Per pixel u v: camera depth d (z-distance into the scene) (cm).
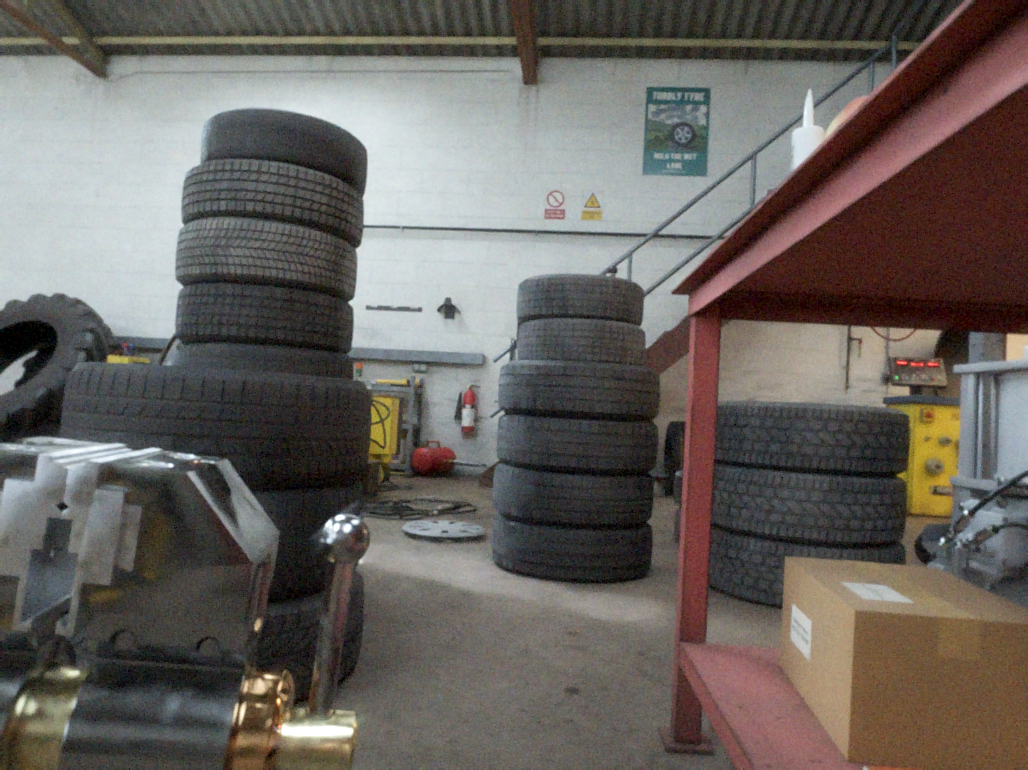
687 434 136.2
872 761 86.9
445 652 177.1
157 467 66.1
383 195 682.8
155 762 64.9
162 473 65.5
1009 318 136.3
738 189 651.8
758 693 108.4
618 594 246.1
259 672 74.3
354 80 690.0
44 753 65.6
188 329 227.3
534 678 162.9
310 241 229.8
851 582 103.7
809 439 233.7
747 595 243.5
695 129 657.1
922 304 135.0
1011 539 193.0
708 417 133.8
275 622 136.1
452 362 660.1
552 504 259.4
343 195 239.8
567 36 650.6
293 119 229.2
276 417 134.6
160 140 706.4
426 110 682.1
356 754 122.4
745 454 246.9
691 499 133.4
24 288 714.0
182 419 128.4
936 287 121.3
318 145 233.2
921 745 86.2
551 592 243.7
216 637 68.1
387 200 682.2
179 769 65.2
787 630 118.2
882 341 634.8
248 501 79.2
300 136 229.9
